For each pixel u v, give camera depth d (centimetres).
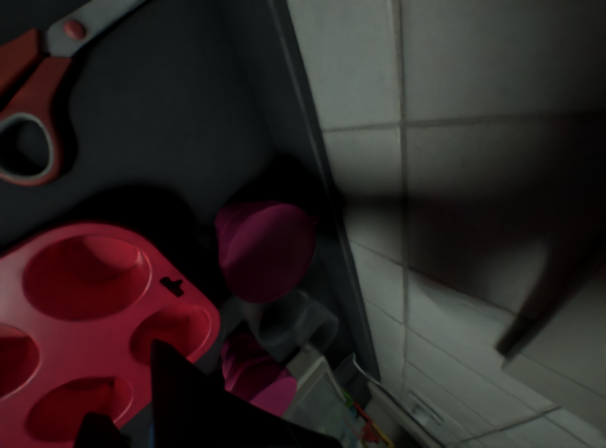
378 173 16.2
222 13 15.7
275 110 18.3
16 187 11.2
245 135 20.1
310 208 24.8
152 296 14.8
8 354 12.2
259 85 17.9
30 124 11.0
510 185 9.8
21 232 11.9
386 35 10.1
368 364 54.7
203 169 18.4
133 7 12.2
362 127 15.0
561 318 9.7
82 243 14.0
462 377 24.2
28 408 11.2
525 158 8.8
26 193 11.6
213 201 19.8
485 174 10.5
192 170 17.9
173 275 15.4
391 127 13.3
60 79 10.7
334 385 40.1
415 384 40.3
